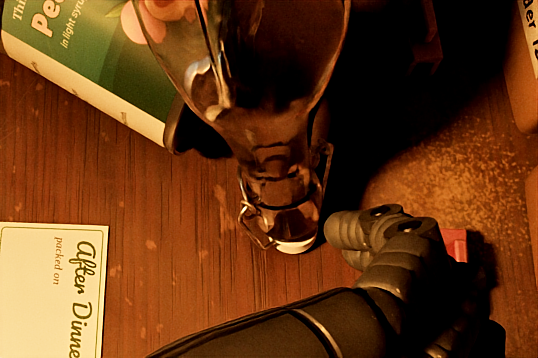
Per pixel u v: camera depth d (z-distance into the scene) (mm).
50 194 441
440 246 176
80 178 442
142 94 376
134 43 369
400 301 158
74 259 426
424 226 177
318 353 147
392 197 416
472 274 186
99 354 407
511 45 419
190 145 427
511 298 392
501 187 411
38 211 439
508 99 427
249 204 366
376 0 457
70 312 416
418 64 440
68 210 437
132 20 368
